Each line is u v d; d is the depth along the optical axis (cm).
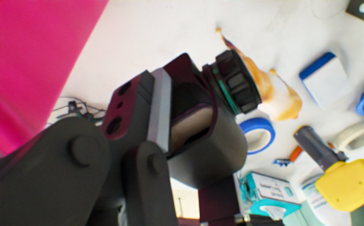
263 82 26.2
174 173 8.1
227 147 7.8
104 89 37.3
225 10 31.4
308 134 50.0
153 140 5.6
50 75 7.8
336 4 33.3
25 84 6.4
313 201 68.8
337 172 41.7
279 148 57.8
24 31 7.0
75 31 10.4
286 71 40.6
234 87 9.1
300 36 36.1
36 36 7.5
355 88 46.6
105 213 5.4
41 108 6.9
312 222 201.5
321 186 44.1
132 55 33.9
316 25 35.2
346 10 33.8
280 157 60.9
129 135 5.2
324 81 39.8
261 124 46.4
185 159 7.5
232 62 9.1
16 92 6.1
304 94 45.5
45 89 7.3
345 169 40.5
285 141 56.0
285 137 54.8
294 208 65.7
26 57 6.8
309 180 72.3
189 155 7.3
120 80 36.6
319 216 66.3
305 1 32.3
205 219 9.9
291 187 69.8
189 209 246.8
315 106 48.5
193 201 234.7
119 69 35.2
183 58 8.7
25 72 6.6
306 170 68.5
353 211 188.8
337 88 41.6
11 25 6.5
